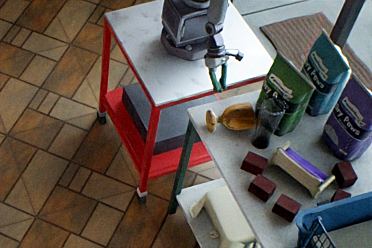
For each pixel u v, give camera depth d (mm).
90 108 3422
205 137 2432
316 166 2363
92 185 3167
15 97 3461
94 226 3047
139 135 3048
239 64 2630
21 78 3532
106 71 3047
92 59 3607
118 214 3081
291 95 2260
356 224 2198
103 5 3835
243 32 2725
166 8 2576
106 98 3167
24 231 3032
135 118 3039
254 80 2621
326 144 2416
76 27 3738
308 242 2064
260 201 2284
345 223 2210
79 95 3469
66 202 3116
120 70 3564
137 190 3054
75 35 3704
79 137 3321
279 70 2282
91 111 3411
